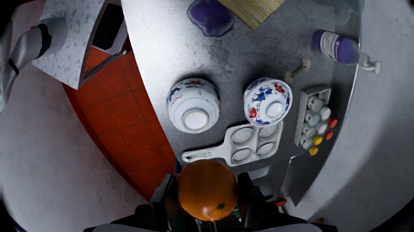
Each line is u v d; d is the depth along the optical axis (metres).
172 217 0.092
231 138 0.435
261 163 0.565
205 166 0.105
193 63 0.317
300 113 0.438
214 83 0.352
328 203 0.477
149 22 0.248
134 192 1.785
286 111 0.352
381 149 0.218
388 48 0.136
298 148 0.564
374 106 0.240
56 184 0.583
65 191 0.655
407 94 0.109
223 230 4.072
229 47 0.309
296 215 0.812
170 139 0.422
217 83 0.353
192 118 0.293
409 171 0.089
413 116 0.093
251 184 0.099
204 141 0.447
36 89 0.515
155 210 0.080
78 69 0.389
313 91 0.383
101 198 1.087
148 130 1.429
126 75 1.091
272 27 0.292
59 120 0.797
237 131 0.420
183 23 0.264
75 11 0.260
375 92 0.227
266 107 0.310
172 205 0.098
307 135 0.430
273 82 0.300
